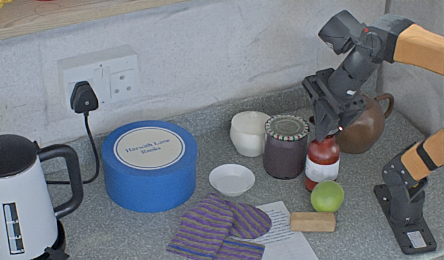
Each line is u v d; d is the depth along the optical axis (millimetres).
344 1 1867
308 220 1601
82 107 1626
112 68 1645
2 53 1573
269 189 1718
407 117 1974
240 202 1684
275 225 1629
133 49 1697
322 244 1588
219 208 1638
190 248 1563
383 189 1707
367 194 1710
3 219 1435
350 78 1544
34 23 1340
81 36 1630
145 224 1625
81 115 1737
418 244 1574
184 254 1551
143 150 1664
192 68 1791
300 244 1587
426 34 1428
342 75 1552
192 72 1797
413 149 1530
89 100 1624
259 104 1892
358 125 1754
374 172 1769
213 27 1754
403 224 1613
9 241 1457
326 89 1576
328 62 1951
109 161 1633
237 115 1806
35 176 1438
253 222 1626
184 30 1728
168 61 1753
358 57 1515
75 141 1735
